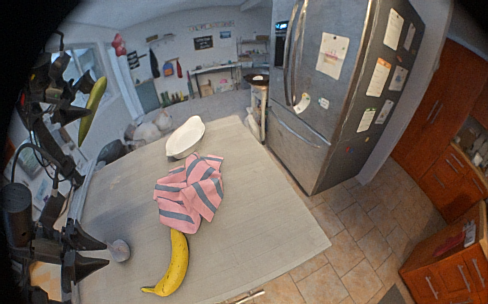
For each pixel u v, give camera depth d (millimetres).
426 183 1524
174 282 222
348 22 363
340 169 1267
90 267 127
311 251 301
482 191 680
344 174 1403
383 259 1121
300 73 836
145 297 212
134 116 2711
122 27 934
